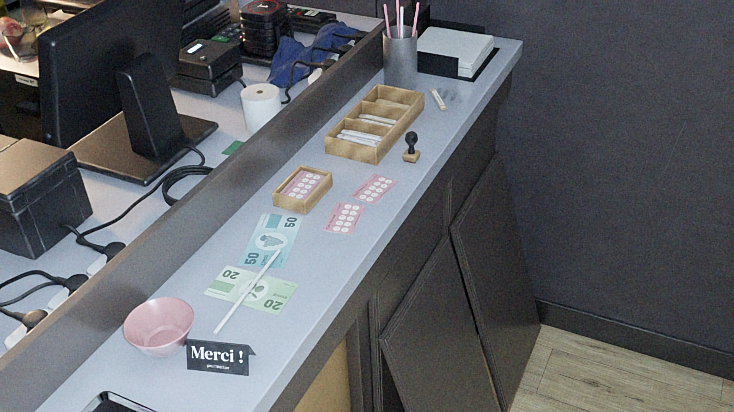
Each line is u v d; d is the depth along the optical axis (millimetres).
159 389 990
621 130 1854
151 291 1134
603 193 1982
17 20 2212
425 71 1704
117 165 1404
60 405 975
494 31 1858
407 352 1551
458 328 1772
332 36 1787
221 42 1694
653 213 1947
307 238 1237
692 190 1859
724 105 1701
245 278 1162
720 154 1772
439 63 1675
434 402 1664
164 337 1058
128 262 1067
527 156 2024
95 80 1315
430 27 1823
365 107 1538
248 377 1001
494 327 1971
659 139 1821
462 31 1796
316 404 1398
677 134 1793
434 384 1663
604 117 1855
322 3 2043
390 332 1492
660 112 1781
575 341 2276
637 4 1661
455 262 1759
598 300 2198
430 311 1642
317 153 1450
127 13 1296
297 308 1104
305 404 1349
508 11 1810
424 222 1577
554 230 2125
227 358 1001
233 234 1254
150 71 1367
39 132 2068
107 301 1046
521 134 1993
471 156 1797
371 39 1642
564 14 1751
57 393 991
